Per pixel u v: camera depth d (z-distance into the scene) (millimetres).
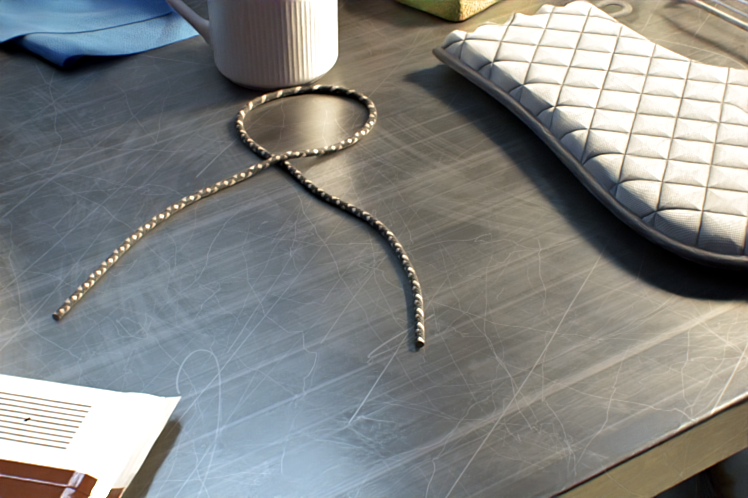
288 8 938
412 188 878
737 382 731
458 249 827
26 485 662
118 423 696
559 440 701
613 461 689
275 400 729
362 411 721
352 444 702
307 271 814
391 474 685
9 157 918
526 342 760
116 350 763
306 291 800
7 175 901
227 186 882
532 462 689
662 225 806
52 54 1005
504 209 858
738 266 784
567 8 1002
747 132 867
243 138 922
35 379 746
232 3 940
